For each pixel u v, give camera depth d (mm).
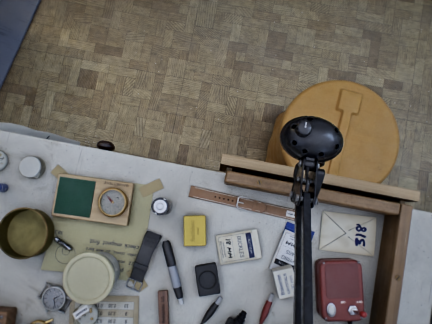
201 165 1542
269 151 1463
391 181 1536
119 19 1605
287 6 1612
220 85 1576
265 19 1606
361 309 563
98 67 1584
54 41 1595
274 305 599
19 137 626
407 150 1549
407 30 1601
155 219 612
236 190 617
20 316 597
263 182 567
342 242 606
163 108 1566
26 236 605
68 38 1597
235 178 567
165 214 593
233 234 605
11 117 1562
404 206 563
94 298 536
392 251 564
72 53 1590
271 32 1600
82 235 609
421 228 611
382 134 1152
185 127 1558
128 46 1593
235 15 1608
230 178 567
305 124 462
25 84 1576
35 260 606
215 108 1566
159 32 1600
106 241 608
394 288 551
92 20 1605
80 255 541
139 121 1560
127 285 602
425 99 1571
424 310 598
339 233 607
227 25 1603
